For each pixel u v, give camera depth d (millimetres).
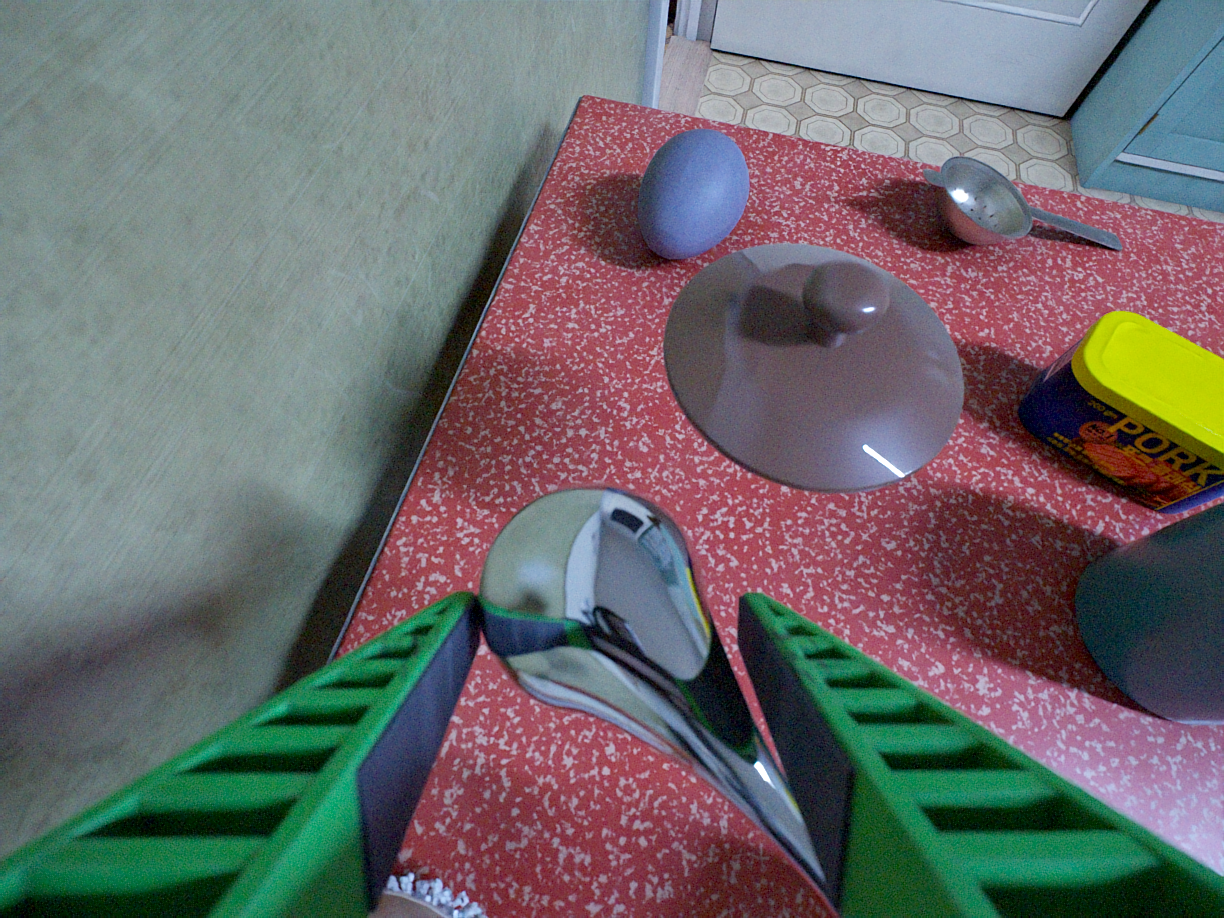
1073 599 268
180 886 52
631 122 399
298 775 65
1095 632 250
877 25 1579
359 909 68
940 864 53
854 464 151
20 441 134
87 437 149
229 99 167
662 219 304
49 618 150
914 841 56
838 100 1662
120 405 156
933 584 268
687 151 301
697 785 227
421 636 102
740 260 180
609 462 286
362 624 247
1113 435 276
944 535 279
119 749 183
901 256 357
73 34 125
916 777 65
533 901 208
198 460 187
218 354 185
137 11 137
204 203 167
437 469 279
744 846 219
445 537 265
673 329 169
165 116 150
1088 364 265
